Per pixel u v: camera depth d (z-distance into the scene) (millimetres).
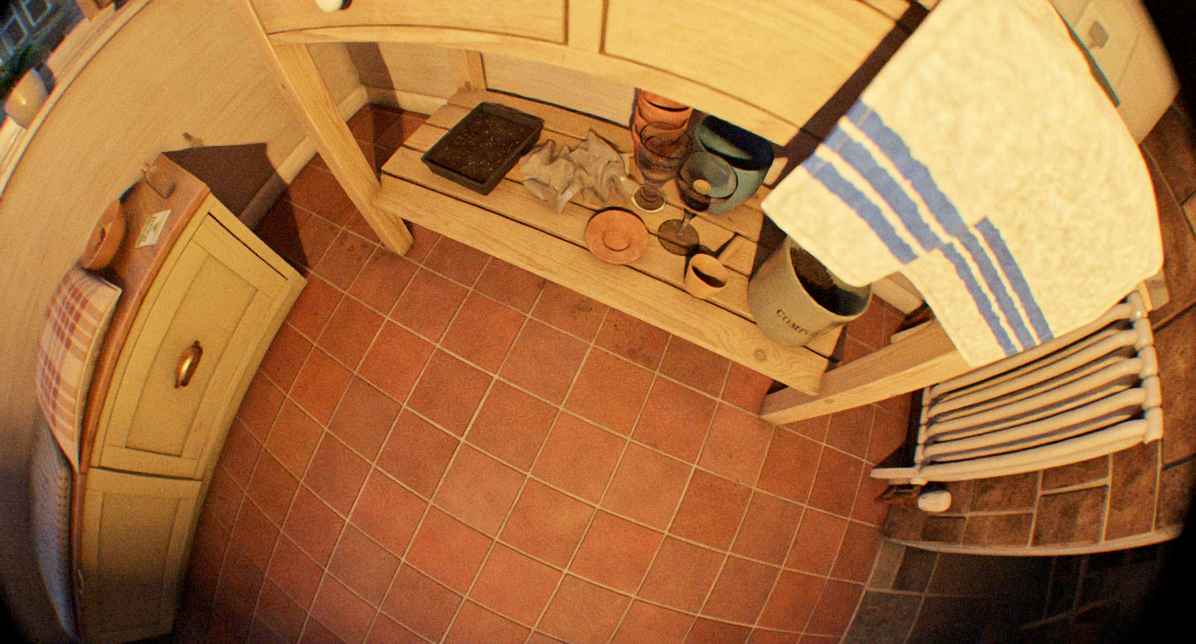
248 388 730
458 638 553
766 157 588
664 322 595
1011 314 161
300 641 488
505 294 851
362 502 657
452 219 661
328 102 462
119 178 388
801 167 188
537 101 909
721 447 730
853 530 639
